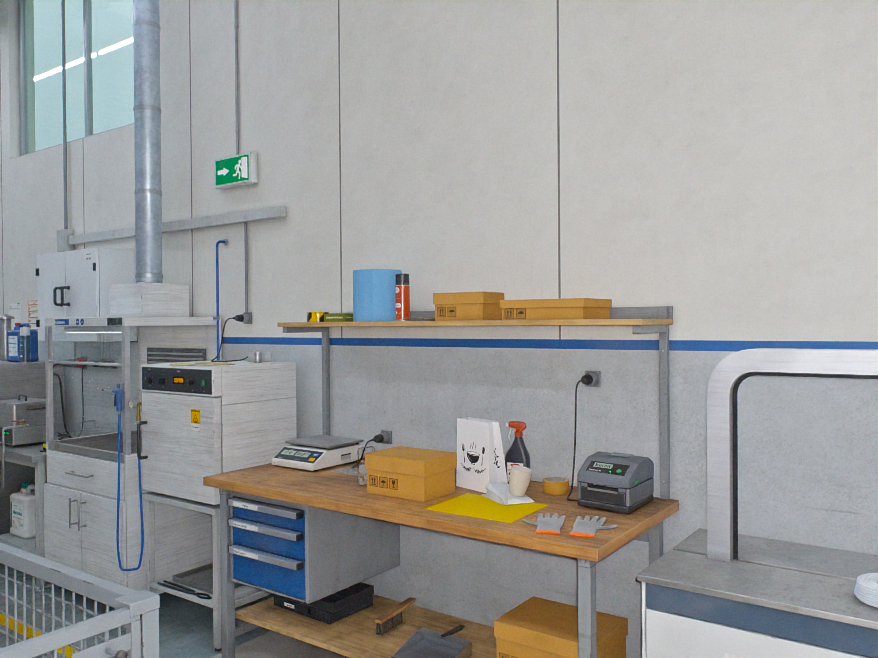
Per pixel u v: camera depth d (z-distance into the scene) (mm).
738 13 2707
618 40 2976
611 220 3002
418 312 3564
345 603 3359
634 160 2943
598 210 3034
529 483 3131
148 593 1653
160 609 4110
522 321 2880
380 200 3713
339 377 3891
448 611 3498
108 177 5149
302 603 3400
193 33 4576
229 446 3624
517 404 3267
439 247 3504
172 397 3741
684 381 2837
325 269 3941
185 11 4620
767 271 2660
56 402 5331
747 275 2700
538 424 3207
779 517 2646
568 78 3106
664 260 2877
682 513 2848
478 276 3378
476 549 3402
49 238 5632
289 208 4096
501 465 3023
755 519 2693
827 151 2543
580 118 3076
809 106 2574
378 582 3750
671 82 2853
